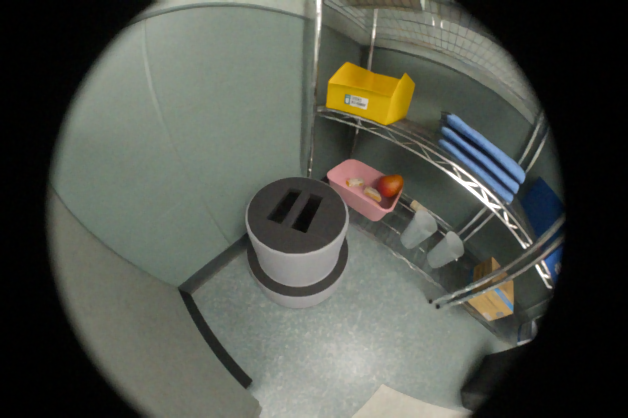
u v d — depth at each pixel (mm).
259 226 328
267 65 283
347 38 346
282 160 582
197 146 301
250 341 440
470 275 424
